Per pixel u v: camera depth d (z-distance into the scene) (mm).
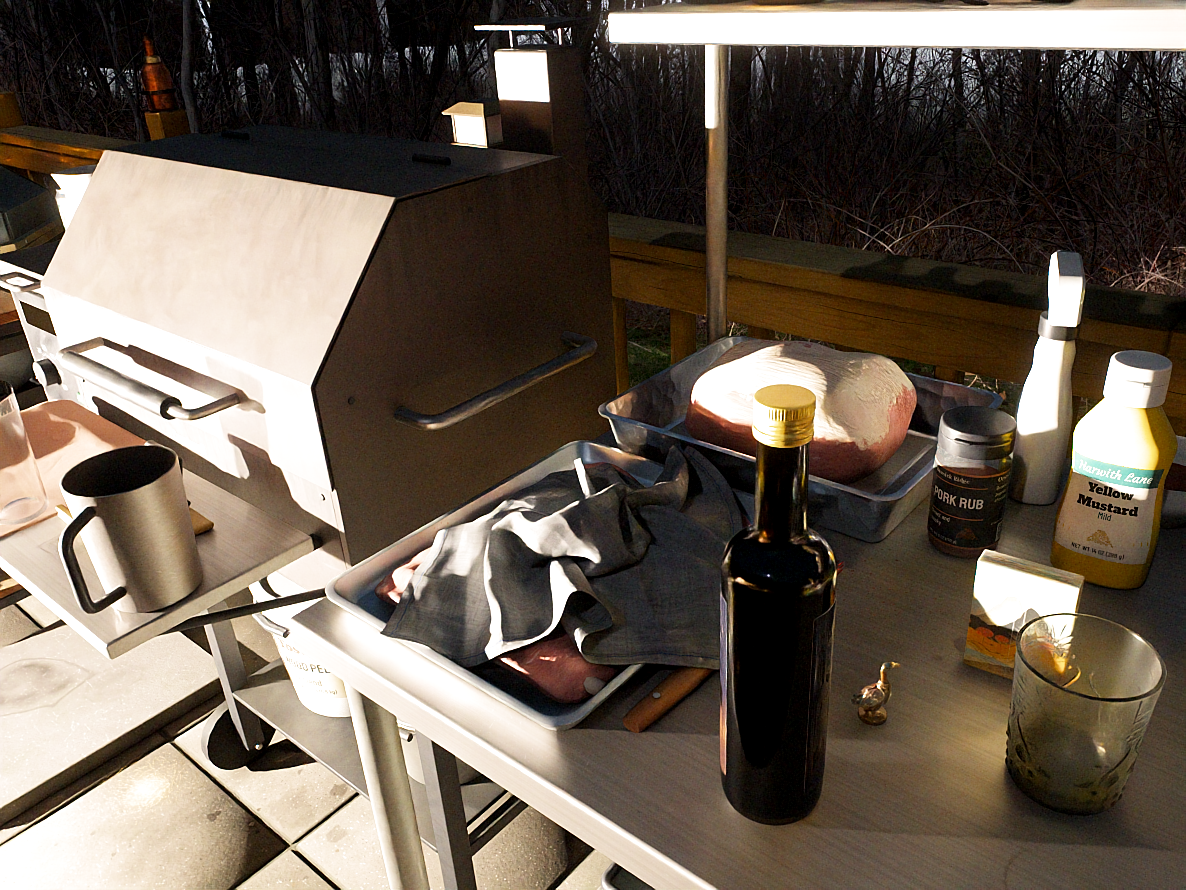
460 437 1182
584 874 1636
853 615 777
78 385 1468
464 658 742
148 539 940
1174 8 637
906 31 753
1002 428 789
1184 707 667
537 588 782
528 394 1256
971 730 660
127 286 1258
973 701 684
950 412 820
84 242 1359
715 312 1163
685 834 598
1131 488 744
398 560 871
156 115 2880
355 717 858
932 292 1454
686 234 1800
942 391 1019
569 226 1233
